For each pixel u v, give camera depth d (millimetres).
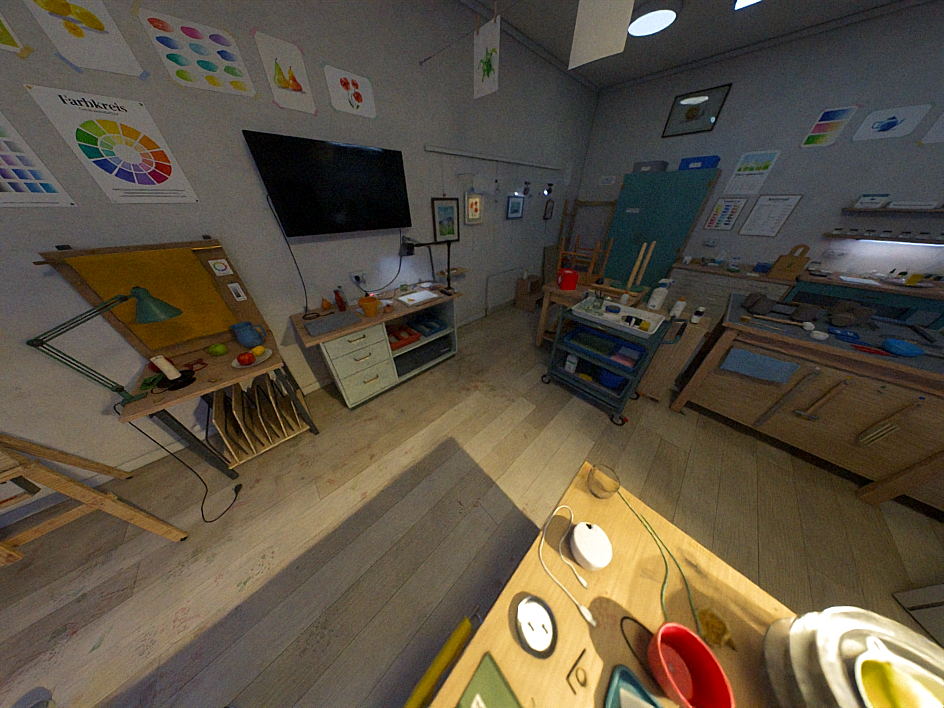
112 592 1036
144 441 1494
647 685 450
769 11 1893
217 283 1396
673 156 2973
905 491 1222
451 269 2605
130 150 1075
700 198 2620
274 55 1246
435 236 2329
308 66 1345
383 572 1090
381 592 1035
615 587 564
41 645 914
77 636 932
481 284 3160
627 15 913
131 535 1212
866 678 356
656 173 2805
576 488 757
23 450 1062
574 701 436
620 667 458
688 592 555
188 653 897
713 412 1900
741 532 1218
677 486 1413
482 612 984
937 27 1743
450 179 2236
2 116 876
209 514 1292
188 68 1093
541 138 2850
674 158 2973
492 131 2343
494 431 1749
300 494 1379
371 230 1929
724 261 2992
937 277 2015
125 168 1084
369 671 862
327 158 1486
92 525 1250
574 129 3215
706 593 555
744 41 2254
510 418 1853
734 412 1654
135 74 1015
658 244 3039
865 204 2126
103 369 1270
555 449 1623
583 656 479
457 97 1981
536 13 1907
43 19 860
